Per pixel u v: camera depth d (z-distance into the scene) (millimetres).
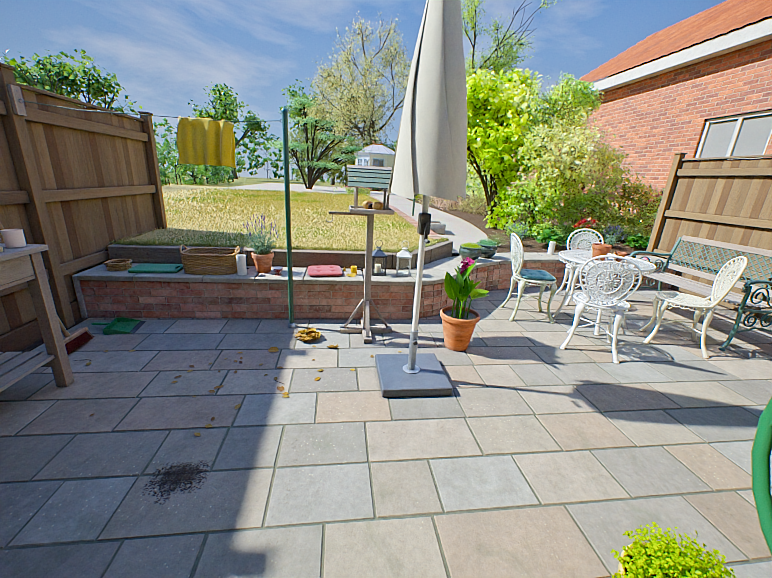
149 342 2650
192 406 1967
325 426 1869
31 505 1354
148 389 2094
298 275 3204
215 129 2519
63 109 2810
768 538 301
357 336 2945
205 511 1369
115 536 1259
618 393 2329
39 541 1228
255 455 1652
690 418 2110
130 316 3047
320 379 2296
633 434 1941
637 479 1639
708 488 1611
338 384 2252
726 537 1387
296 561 1211
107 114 3344
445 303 3572
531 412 2082
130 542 1241
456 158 1803
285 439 1762
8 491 1405
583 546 1317
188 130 2481
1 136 2302
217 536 1278
